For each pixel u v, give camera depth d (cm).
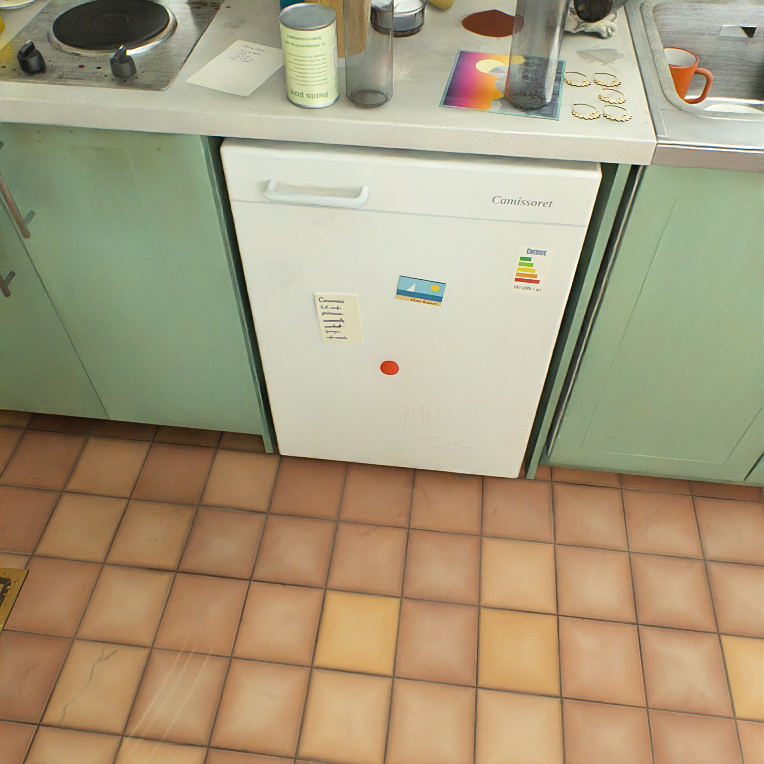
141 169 107.2
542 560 150.3
